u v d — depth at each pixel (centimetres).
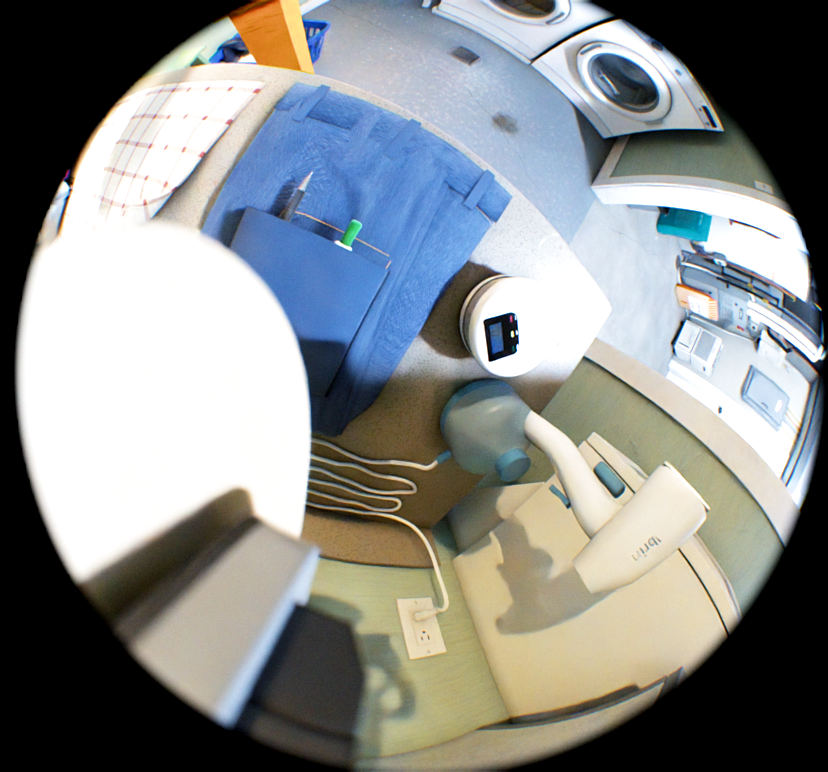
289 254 16.1
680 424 42.4
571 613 19.1
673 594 9.2
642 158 65.6
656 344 177.2
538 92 68.3
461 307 27.0
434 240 21.5
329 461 32.1
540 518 32.9
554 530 29.8
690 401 40.5
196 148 11.1
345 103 12.8
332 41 37.1
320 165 15.7
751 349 91.1
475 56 54.1
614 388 67.0
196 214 15.4
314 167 15.6
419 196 18.7
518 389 34.1
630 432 56.5
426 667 19.0
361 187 17.4
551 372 34.2
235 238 14.5
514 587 29.0
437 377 30.3
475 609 31.4
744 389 93.6
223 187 14.1
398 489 38.3
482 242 24.1
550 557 27.7
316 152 14.9
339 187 17.1
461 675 18.4
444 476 39.1
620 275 133.2
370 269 18.3
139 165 7.7
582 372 81.0
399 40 44.2
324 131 14.0
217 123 10.5
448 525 52.5
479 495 49.9
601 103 54.9
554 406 86.7
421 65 57.0
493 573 33.8
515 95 70.2
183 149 10.3
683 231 94.5
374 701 11.0
